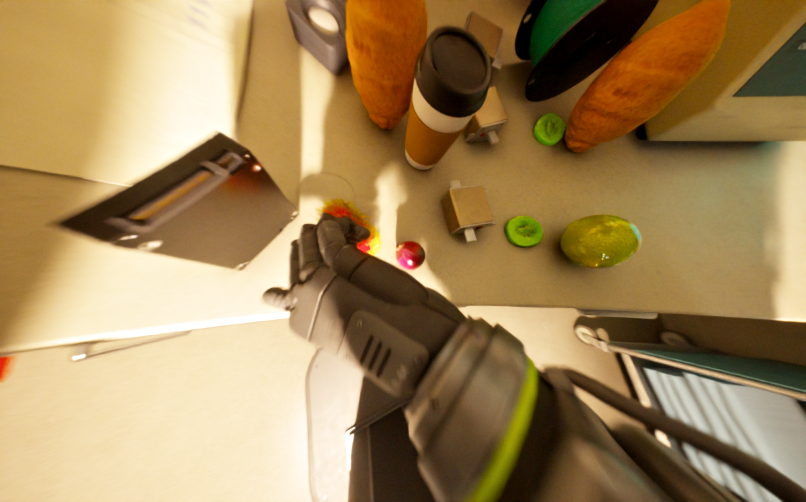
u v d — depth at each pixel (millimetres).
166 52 237
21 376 841
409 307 102
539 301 271
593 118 295
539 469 77
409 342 97
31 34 219
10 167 198
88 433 834
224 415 886
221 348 922
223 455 868
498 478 76
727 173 387
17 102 206
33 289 184
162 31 241
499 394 79
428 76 177
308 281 106
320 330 112
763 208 380
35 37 219
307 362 964
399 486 517
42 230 192
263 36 270
